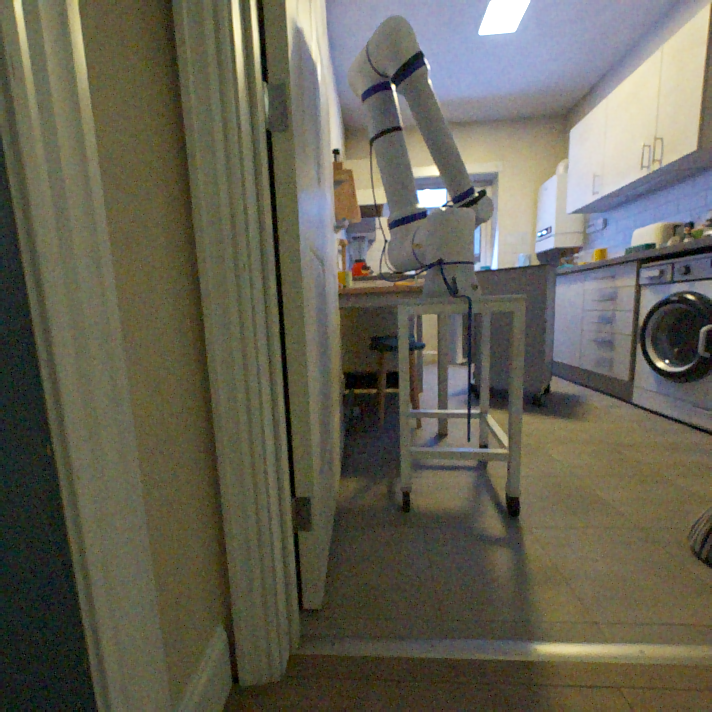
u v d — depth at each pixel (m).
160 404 0.448
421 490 1.213
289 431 1.089
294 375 0.665
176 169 0.497
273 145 0.607
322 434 0.860
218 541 0.578
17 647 0.265
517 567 0.841
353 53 2.681
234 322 0.511
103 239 0.339
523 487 1.207
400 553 0.905
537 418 1.926
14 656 0.263
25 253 0.280
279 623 0.594
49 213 0.291
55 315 0.295
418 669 0.613
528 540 0.936
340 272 1.803
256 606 0.575
